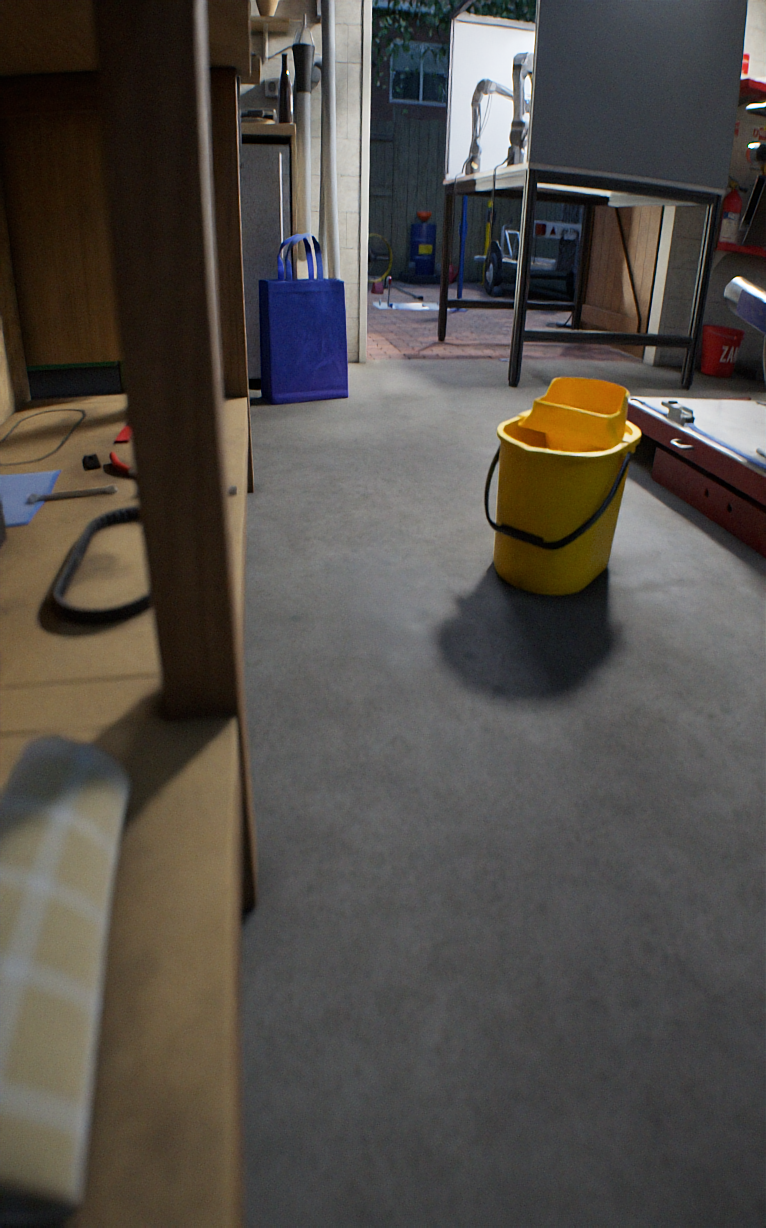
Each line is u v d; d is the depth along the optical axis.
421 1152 0.491
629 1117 0.511
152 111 0.387
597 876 0.725
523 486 1.223
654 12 2.423
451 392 2.853
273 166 2.455
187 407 0.467
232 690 0.569
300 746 0.896
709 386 3.291
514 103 2.770
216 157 1.398
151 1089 0.318
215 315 0.484
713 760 0.891
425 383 3.000
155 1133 0.300
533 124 2.537
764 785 0.848
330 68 2.625
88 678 0.616
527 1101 0.525
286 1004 0.594
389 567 1.373
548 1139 0.499
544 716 0.967
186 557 0.512
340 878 0.716
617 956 0.641
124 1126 0.301
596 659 1.100
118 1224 0.264
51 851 0.373
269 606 1.219
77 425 1.380
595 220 4.232
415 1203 0.460
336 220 2.886
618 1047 0.562
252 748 0.889
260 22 2.572
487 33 3.526
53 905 0.351
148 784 0.503
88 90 1.299
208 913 0.410
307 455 2.017
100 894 0.384
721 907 0.687
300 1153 0.488
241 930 0.657
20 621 0.699
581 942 0.655
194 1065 0.330
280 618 1.183
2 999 0.301
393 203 8.557
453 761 0.880
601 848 0.760
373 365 3.348
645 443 2.269
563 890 0.709
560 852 0.754
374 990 0.609
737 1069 0.539
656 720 0.965
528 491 1.216
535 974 0.625
